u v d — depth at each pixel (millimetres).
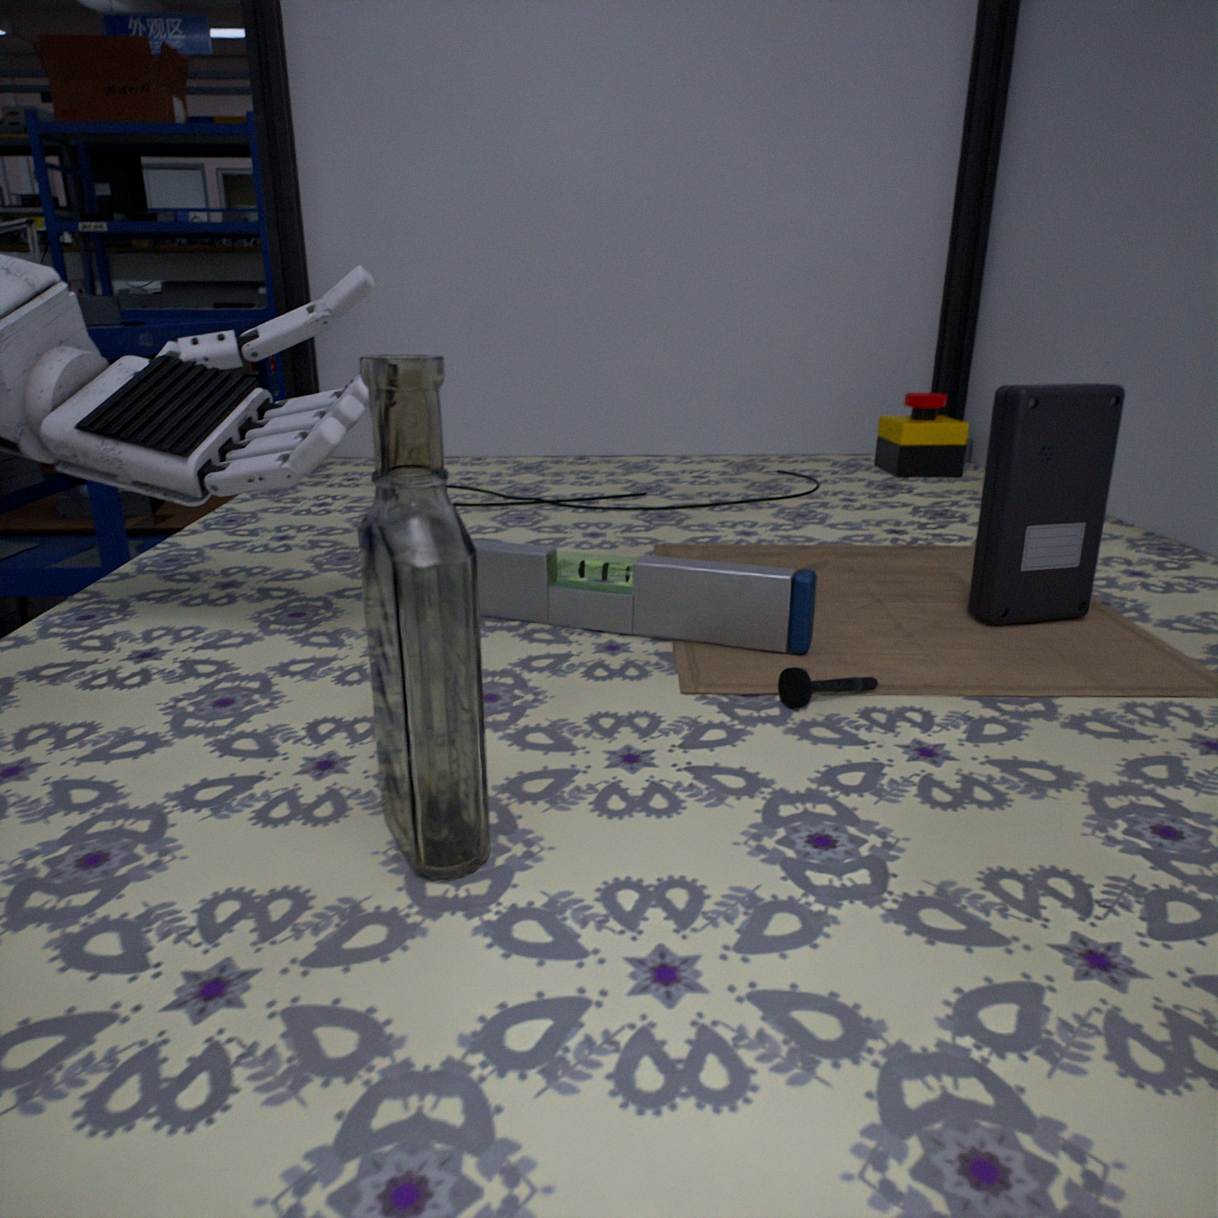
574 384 985
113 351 1307
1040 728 365
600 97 893
